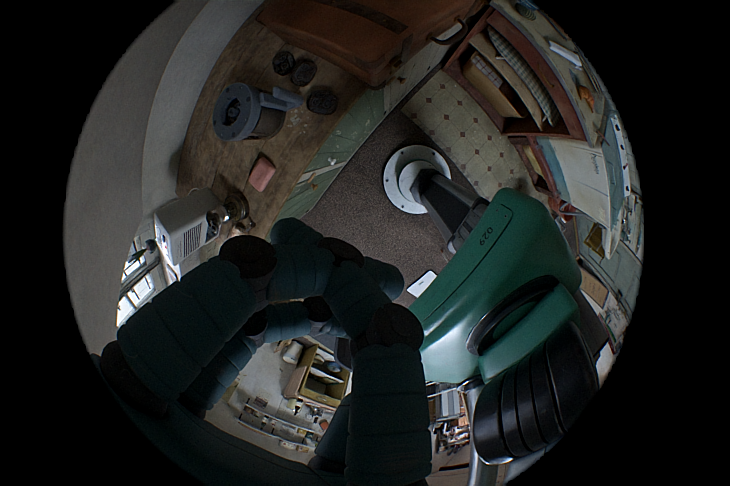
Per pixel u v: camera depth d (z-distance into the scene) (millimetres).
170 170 481
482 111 854
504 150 928
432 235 1337
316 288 55
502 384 80
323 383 2267
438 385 2419
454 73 757
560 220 968
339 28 169
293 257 52
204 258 1122
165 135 345
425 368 185
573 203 524
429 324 164
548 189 776
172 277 729
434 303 173
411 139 1072
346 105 361
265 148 438
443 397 2087
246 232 556
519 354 100
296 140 417
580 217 773
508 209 118
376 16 147
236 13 161
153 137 290
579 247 950
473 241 155
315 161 563
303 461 974
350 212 1379
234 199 485
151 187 409
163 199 523
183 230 370
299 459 983
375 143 1129
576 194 455
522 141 735
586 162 255
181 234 366
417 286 1542
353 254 67
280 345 2346
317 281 55
